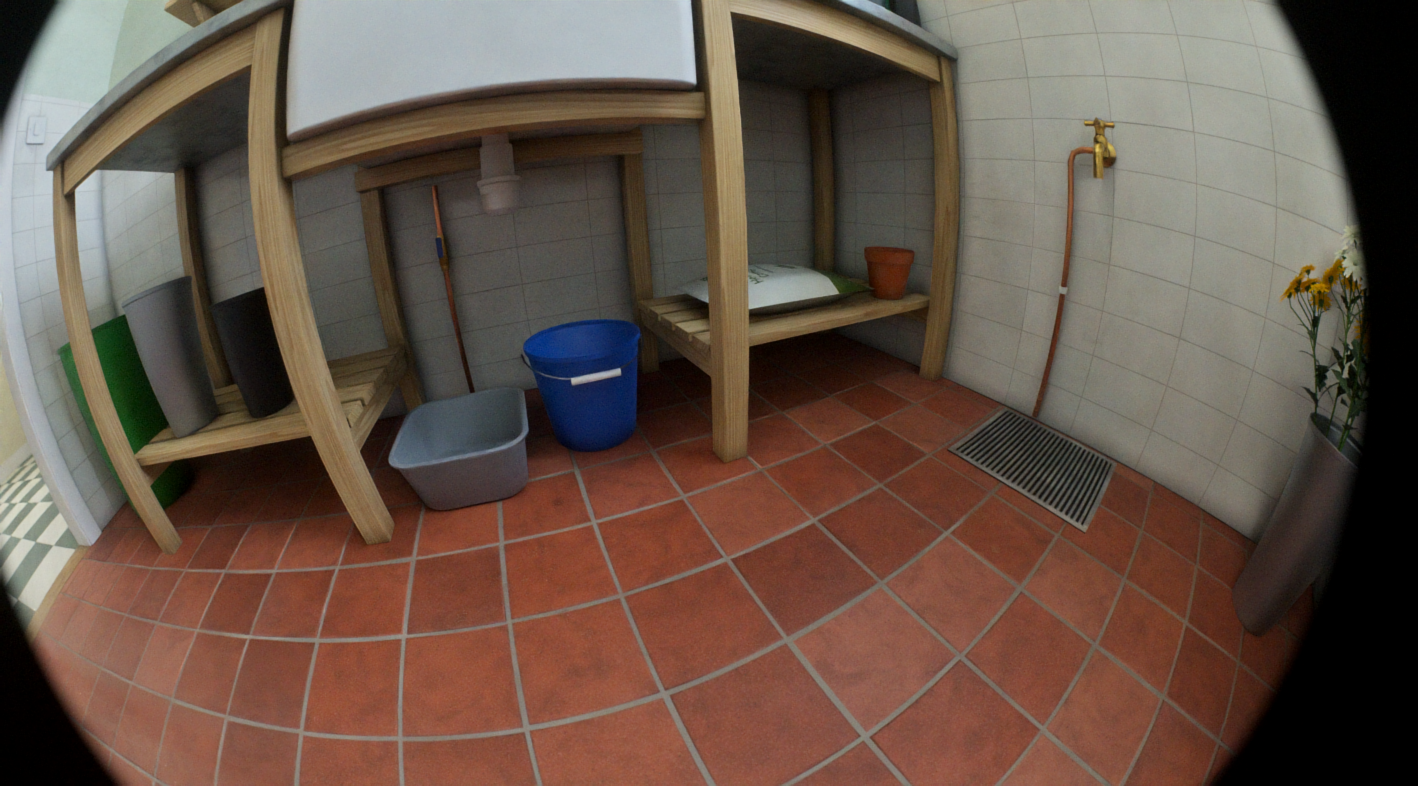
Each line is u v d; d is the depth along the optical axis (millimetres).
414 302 908
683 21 443
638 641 394
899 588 408
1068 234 521
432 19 328
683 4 433
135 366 373
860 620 379
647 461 753
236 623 270
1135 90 272
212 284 623
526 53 392
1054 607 284
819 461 701
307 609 354
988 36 538
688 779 226
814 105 1107
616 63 436
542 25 384
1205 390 259
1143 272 385
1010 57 514
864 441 740
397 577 458
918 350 1033
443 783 190
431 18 327
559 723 287
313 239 745
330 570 439
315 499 600
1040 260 625
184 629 196
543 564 512
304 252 743
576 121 488
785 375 1075
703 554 523
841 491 613
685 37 453
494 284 978
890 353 1142
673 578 487
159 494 403
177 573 282
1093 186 451
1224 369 213
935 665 290
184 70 175
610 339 908
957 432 711
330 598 388
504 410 828
